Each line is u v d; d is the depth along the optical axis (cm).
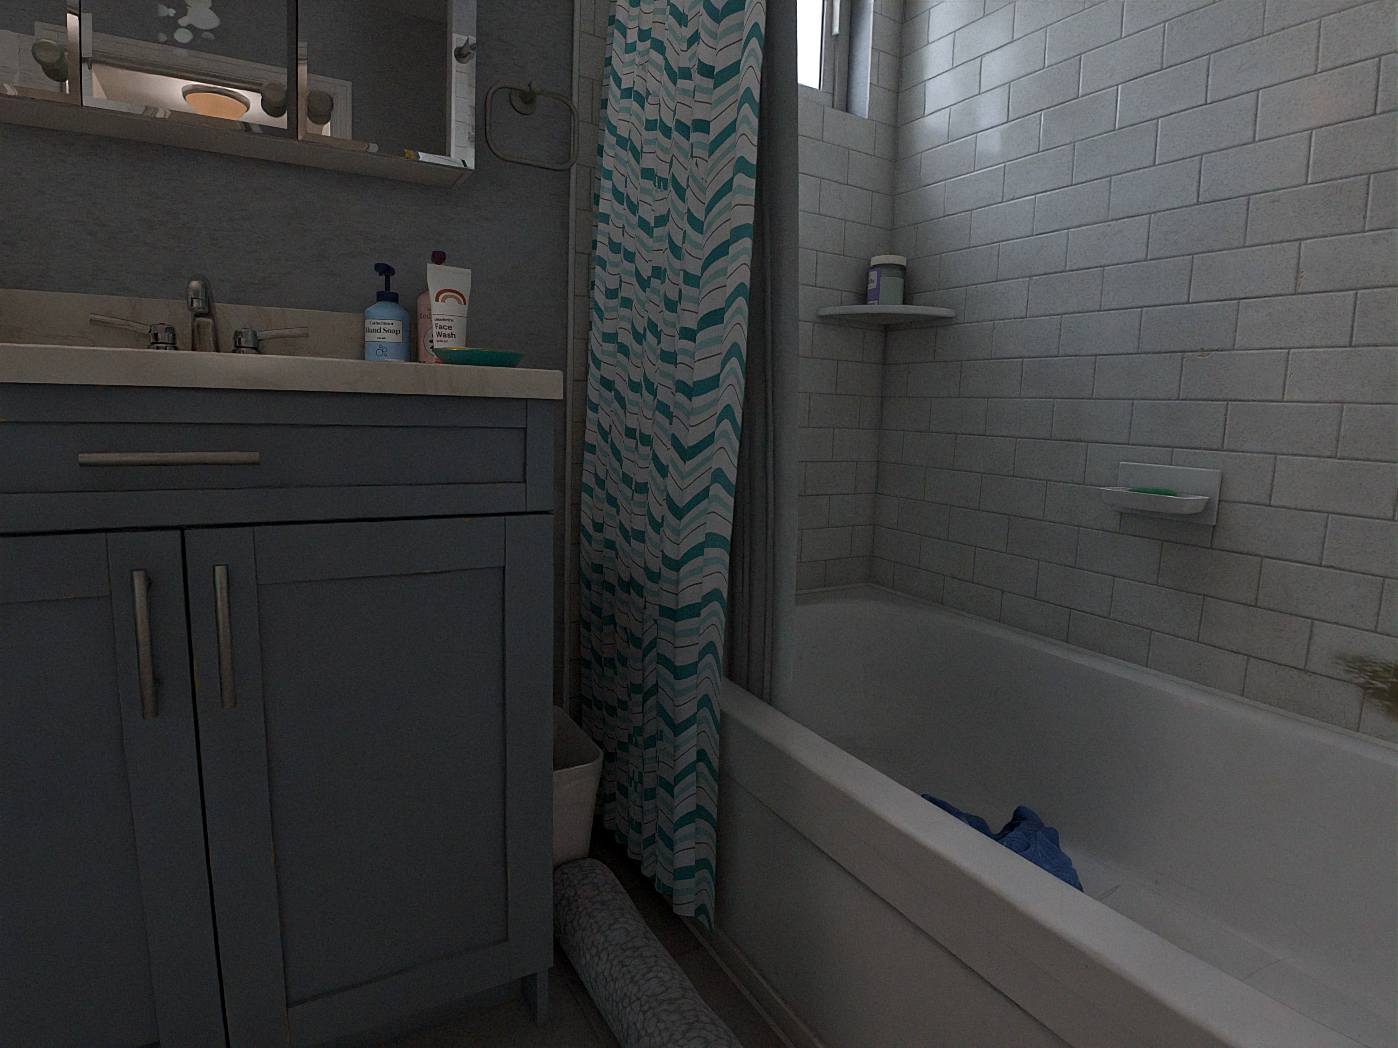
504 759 87.9
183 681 69.3
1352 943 94.8
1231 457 114.6
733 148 95.4
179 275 108.2
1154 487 124.6
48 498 62.2
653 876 118.3
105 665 66.6
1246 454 112.7
